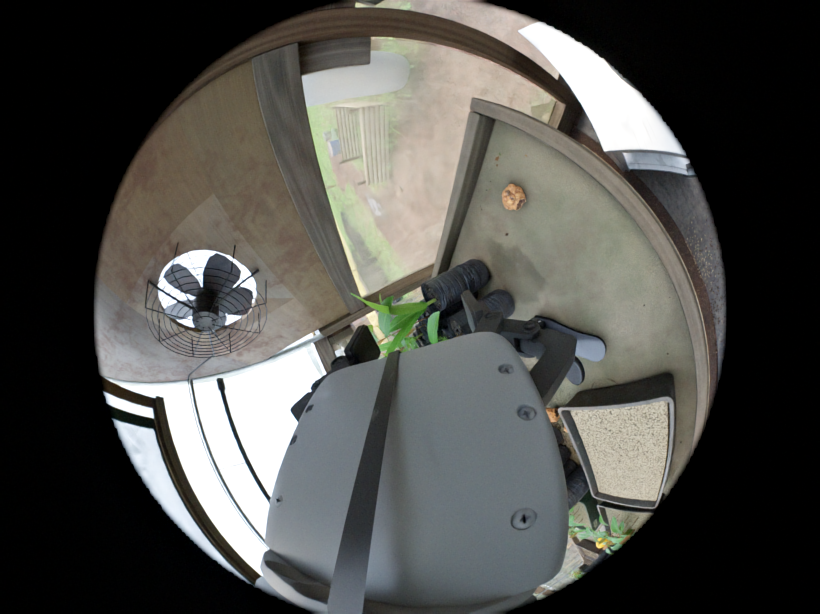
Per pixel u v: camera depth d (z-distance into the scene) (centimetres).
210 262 26.2
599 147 31.2
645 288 10.9
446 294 36.1
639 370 13.4
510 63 12.5
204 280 27.3
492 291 38.4
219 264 28.1
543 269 26.7
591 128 27.6
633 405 10.8
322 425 5.8
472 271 37.8
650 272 9.6
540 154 15.9
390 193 229.0
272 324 55.4
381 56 50.3
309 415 6.7
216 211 19.6
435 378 6.3
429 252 224.0
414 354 8.5
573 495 19.1
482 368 6.0
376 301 83.3
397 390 6.4
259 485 21.3
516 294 35.3
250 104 9.0
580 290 21.4
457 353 7.3
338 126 172.5
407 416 5.1
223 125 8.7
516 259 31.1
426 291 39.7
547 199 19.3
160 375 24.9
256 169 19.6
